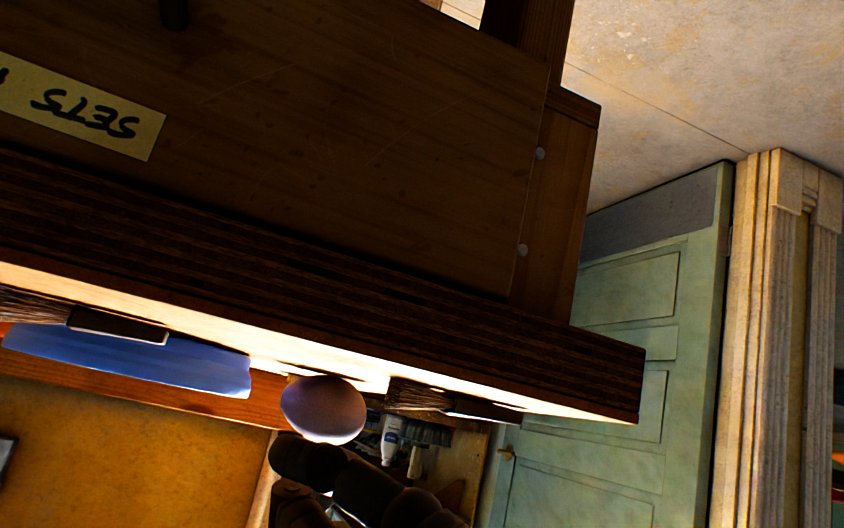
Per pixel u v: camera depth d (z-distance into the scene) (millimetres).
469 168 285
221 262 224
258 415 889
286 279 232
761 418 1344
